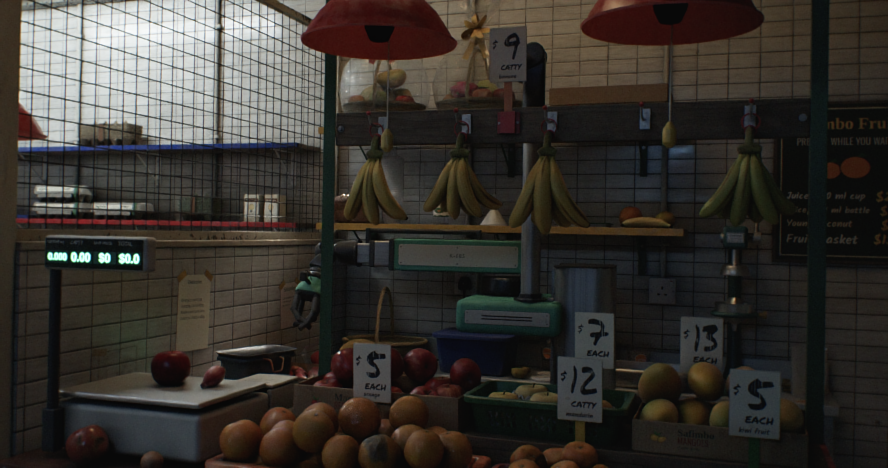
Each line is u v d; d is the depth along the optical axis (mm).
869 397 2726
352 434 1631
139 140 3582
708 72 2901
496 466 1645
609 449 1633
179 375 1866
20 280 1809
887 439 2707
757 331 2839
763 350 2833
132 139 3537
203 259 2431
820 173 1715
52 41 3824
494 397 1727
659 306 2943
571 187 3048
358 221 3065
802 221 2786
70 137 3783
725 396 2583
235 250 2587
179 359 1869
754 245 2846
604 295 2285
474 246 2437
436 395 1803
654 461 1598
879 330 2720
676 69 2935
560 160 3063
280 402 1983
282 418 1750
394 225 2942
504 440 1693
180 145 3369
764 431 1518
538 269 2259
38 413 1862
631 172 2980
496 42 1918
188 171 3580
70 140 3783
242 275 2626
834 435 2759
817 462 1568
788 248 2799
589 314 1861
